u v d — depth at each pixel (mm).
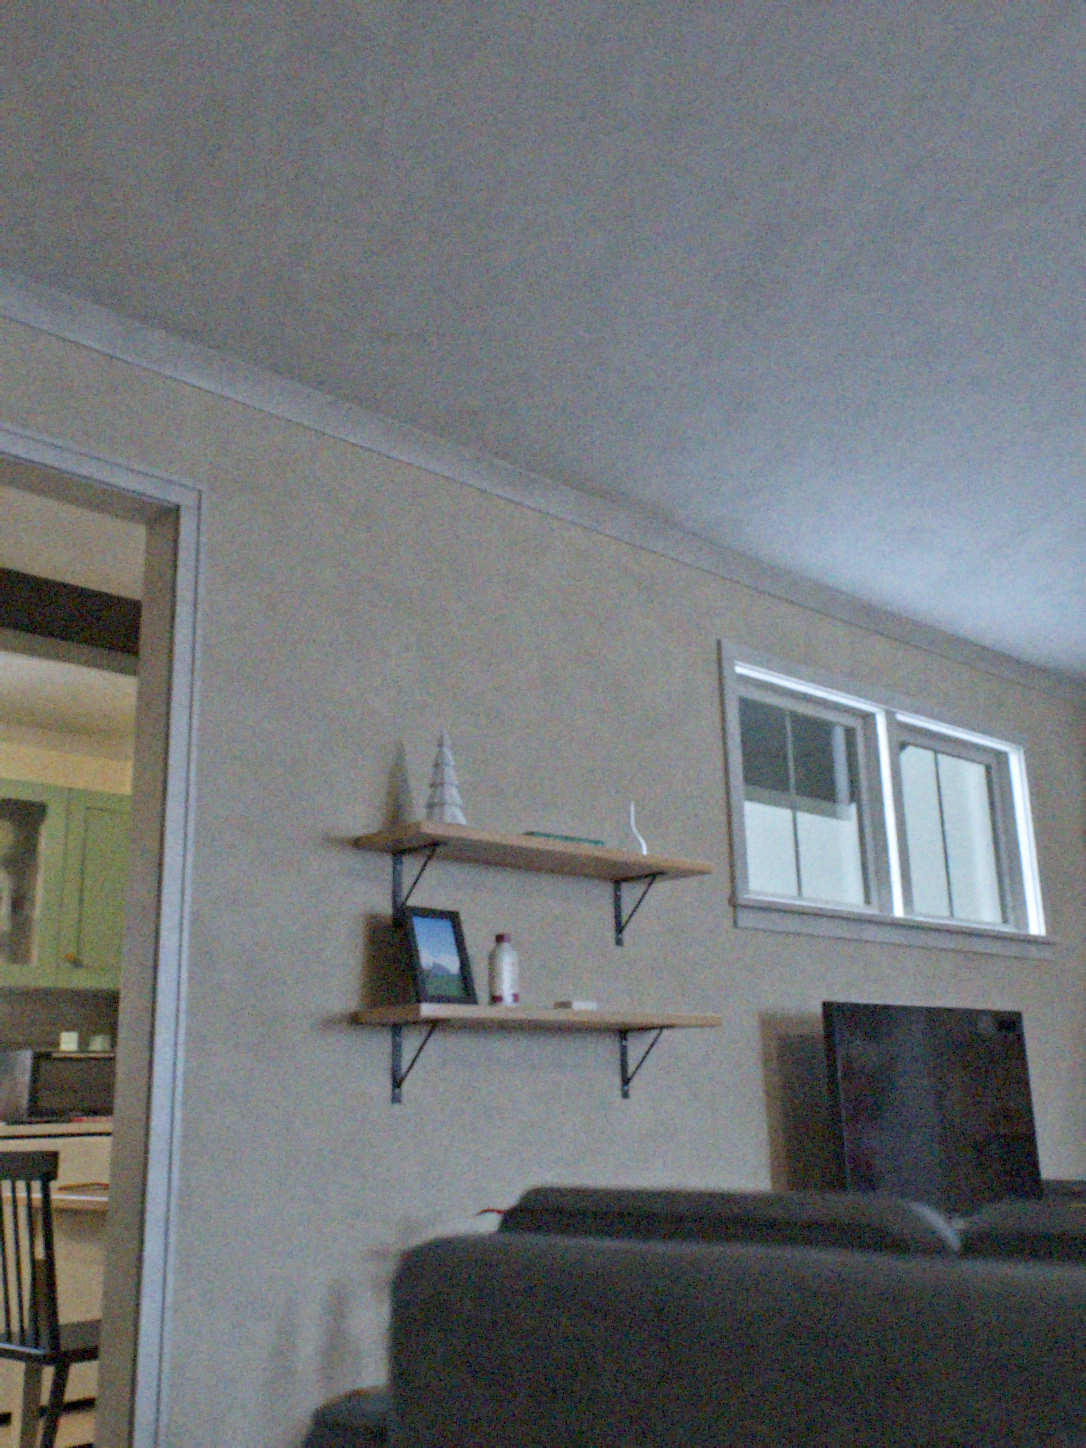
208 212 2459
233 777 2786
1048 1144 4629
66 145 2284
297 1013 2773
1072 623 4716
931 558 4115
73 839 5374
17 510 3633
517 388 3081
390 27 2054
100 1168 4871
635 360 2979
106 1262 2527
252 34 2061
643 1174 3332
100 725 5625
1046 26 2089
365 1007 2887
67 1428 4440
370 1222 2788
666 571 3880
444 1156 2945
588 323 2834
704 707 3869
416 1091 2931
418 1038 2963
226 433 2952
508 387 3076
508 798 3287
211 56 2101
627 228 2532
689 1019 3230
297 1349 2623
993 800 5052
